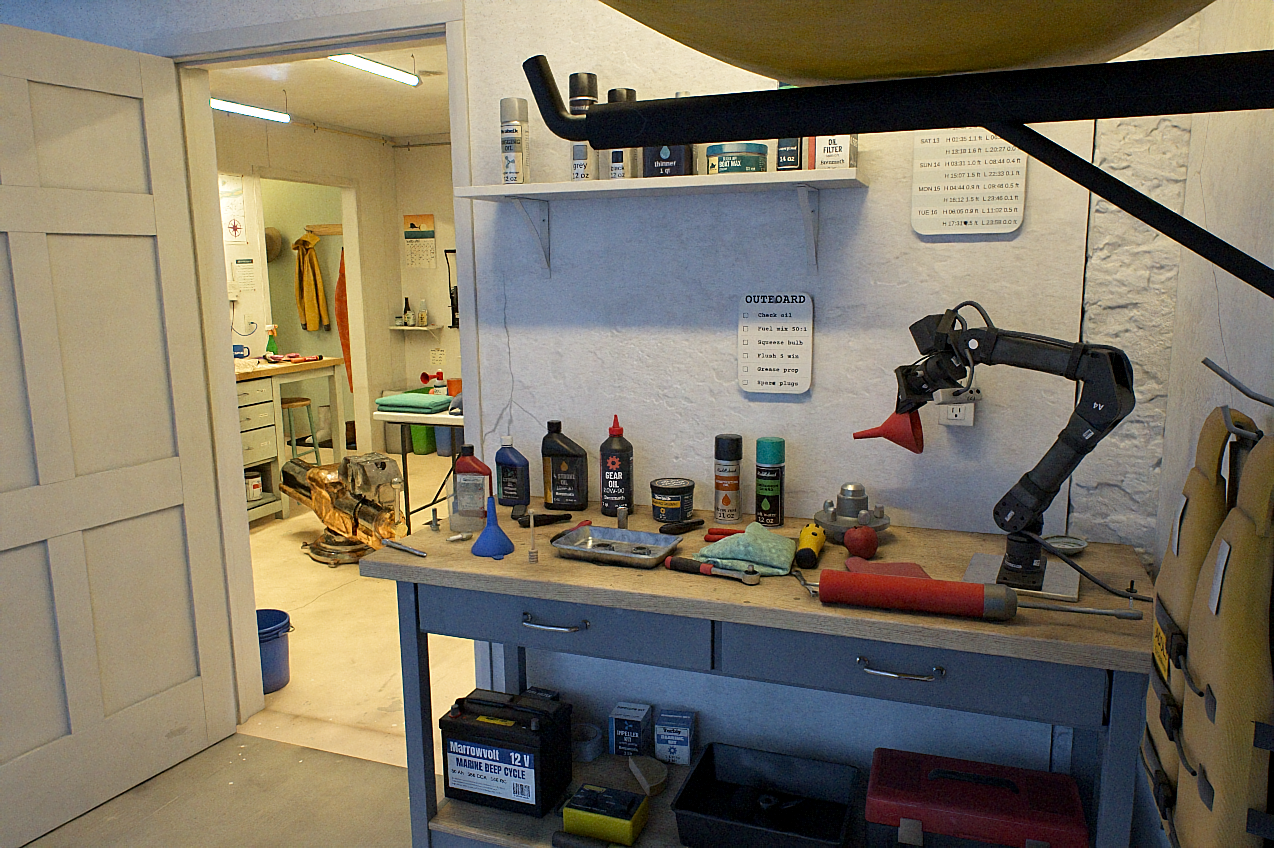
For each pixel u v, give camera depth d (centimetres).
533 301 233.4
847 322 207.0
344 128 678.2
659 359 224.1
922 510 208.1
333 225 765.5
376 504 443.4
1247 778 94.9
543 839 197.6
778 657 168.2
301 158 637.5
